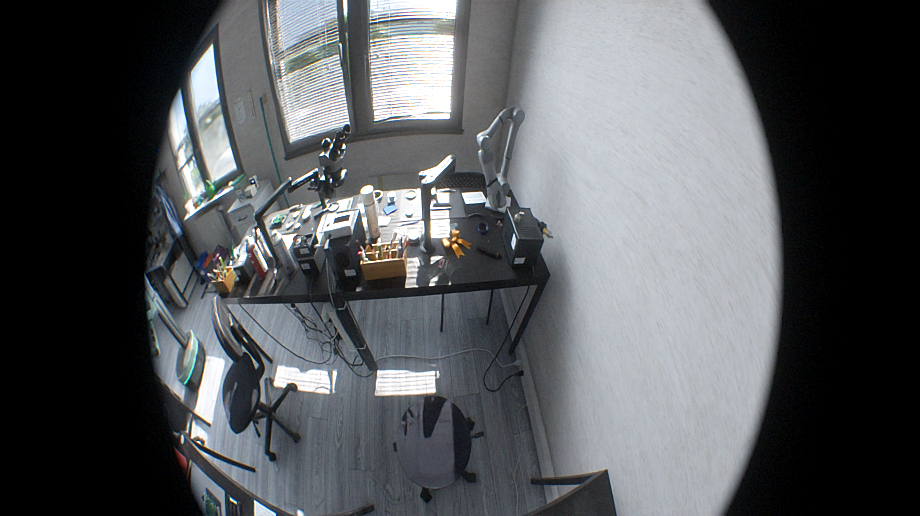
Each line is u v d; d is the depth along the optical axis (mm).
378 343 1453
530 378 1307
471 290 939
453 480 651
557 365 1014
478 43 1176
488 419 1233
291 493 688
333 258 720
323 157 804
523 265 964
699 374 253
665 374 377
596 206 696
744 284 131
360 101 1278
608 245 647
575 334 866
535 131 1104
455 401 1287
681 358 325
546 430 1088
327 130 1315
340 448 982
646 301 475
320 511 702
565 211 910
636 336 513
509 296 1692
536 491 960
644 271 483
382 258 816
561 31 668
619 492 455
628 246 549
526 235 878
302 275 816
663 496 258
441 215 1147
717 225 211
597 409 677
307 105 1111
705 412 206
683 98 235
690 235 304
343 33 855
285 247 744
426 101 1407
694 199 277
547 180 1044
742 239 134
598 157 646
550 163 994
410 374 1357
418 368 1390
